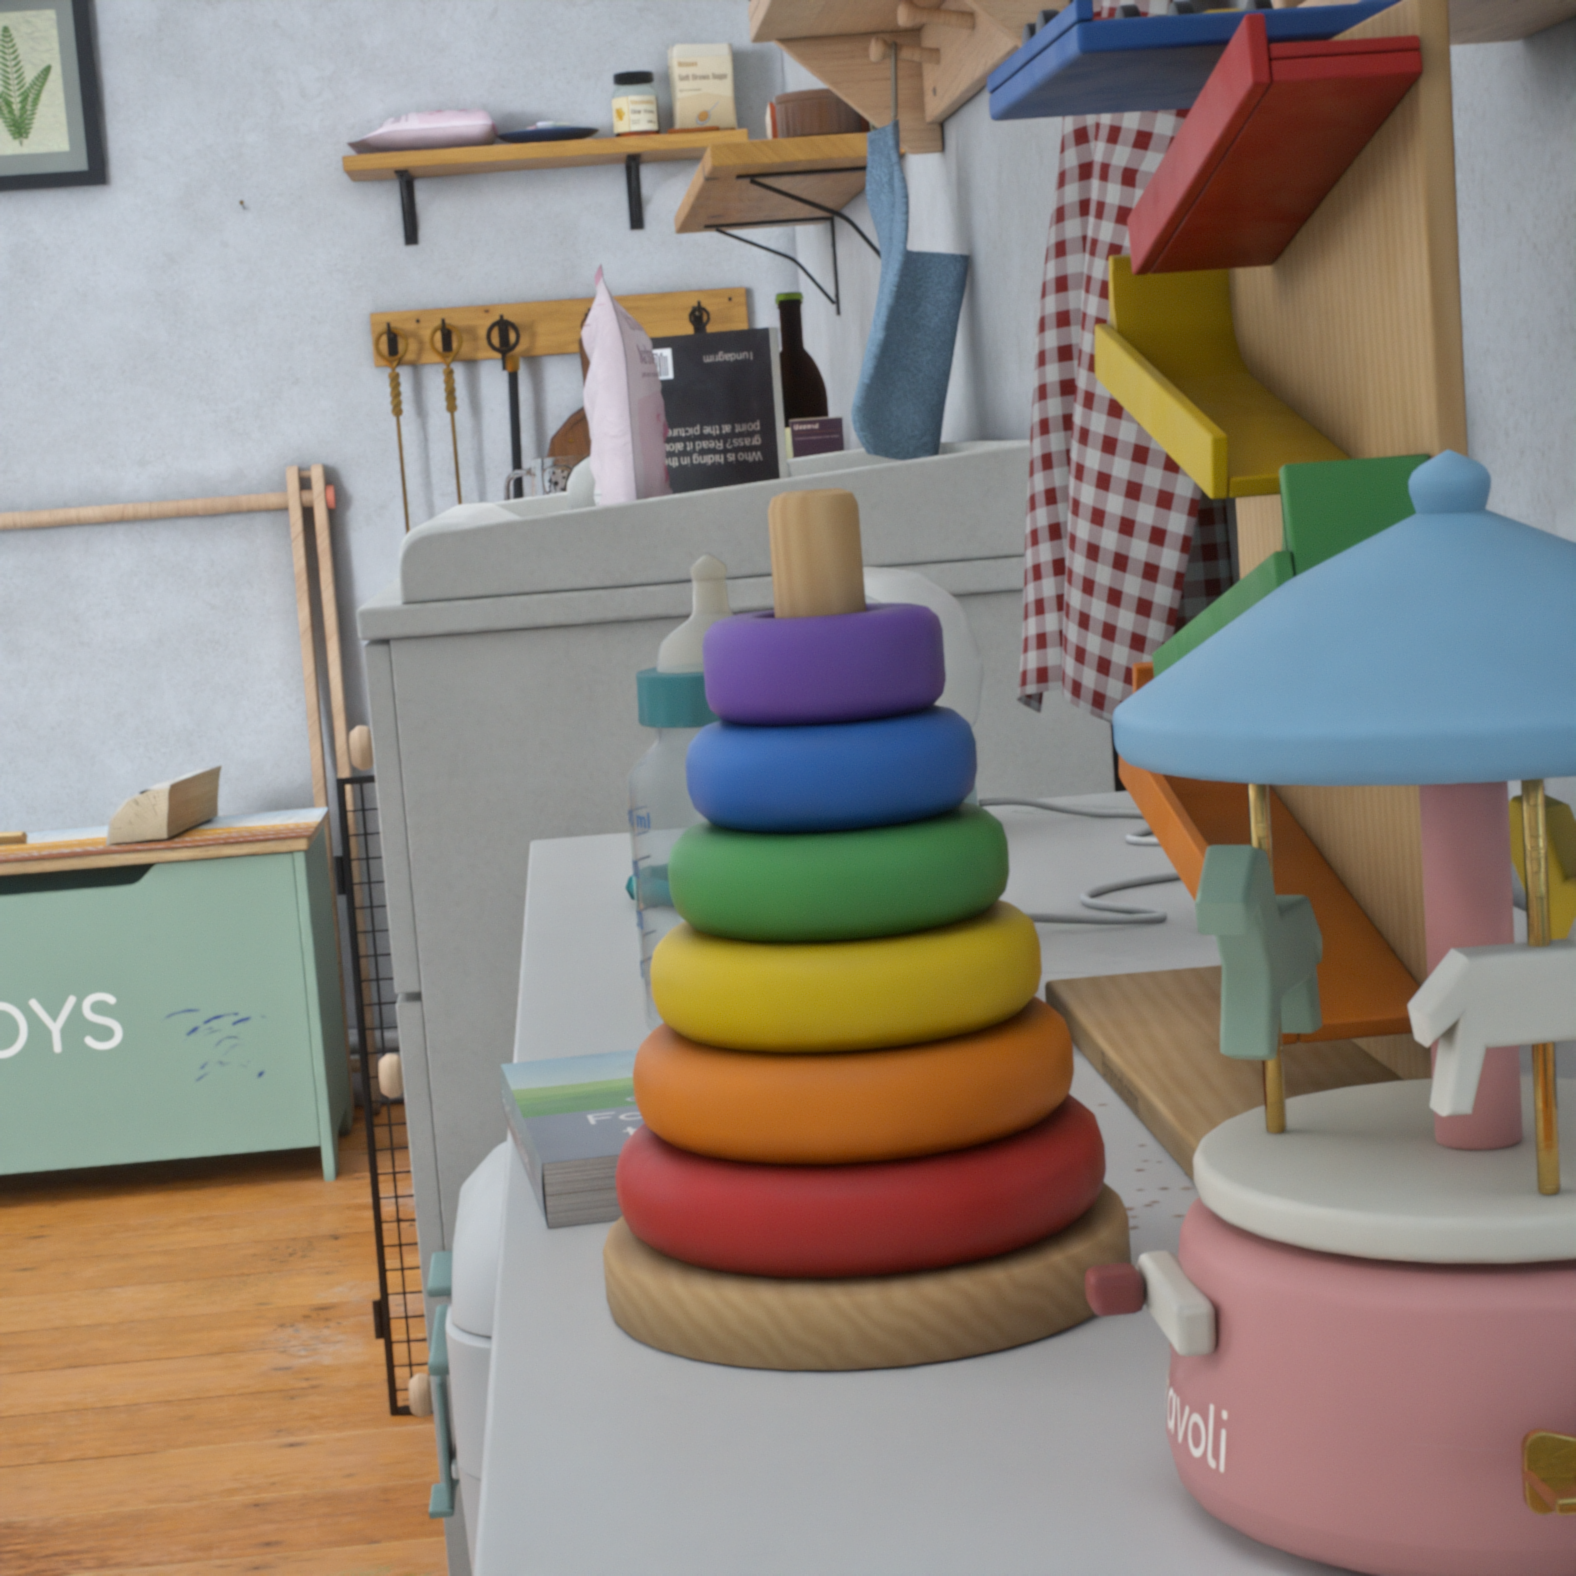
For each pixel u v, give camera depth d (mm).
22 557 4269
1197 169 770
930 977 634
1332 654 480
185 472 4273
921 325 2522
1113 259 921
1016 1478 555
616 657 1917
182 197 4226
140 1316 3380
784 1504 551
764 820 643
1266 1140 537
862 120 3002
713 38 4259
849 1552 525
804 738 639
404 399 4286
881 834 640
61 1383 3149
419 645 1906
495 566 1900
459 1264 1675
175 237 4232
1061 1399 598
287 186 4236
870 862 634
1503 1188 493
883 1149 630
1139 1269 538
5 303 4223
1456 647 471
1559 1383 473
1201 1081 818
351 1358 3162
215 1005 3913
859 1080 628
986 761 1946
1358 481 724
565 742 1921
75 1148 3921
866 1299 622
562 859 1440
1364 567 499
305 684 4257
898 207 2494
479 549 1898
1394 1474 481
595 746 1923
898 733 641
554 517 1899
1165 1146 787
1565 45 1042
